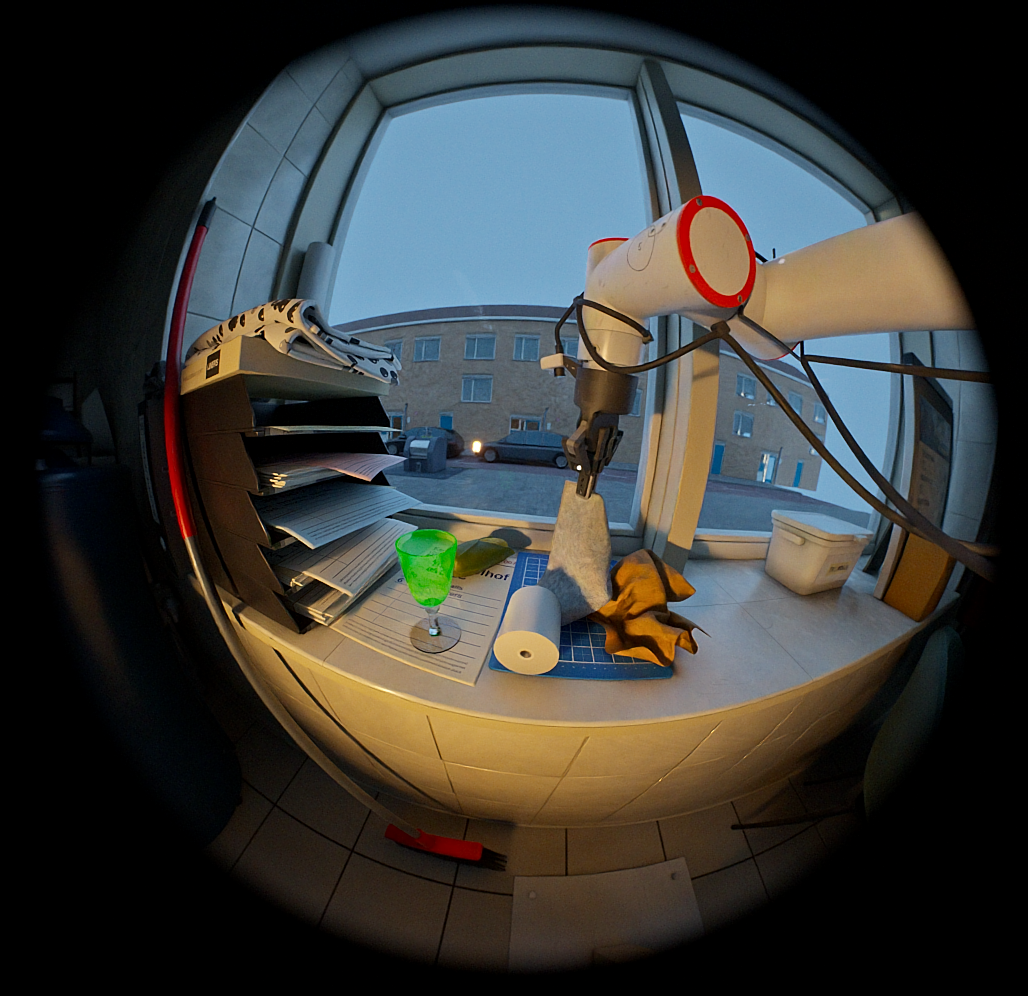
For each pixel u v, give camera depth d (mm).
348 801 339
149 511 261
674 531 411
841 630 201
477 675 225
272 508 241
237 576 211
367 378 334
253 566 199
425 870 210
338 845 204
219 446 169
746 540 505
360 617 278
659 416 470
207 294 205
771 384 127
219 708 398
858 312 57
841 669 143
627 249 139
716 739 211
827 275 62
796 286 86
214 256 180
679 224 86
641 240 121
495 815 357
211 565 221
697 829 270
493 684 216
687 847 227
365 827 282
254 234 234
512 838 331
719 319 141
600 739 213
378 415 401
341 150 270
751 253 92
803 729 213
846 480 90
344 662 204
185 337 196
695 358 342
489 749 237
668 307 149
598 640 281
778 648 217
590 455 303
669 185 276
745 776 264
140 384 184
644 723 168
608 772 240
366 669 204
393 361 344
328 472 249
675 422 412
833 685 180
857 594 270
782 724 204
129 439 230
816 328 93
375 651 231
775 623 266
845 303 62
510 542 552
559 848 300
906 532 199
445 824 352
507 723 178
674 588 302
